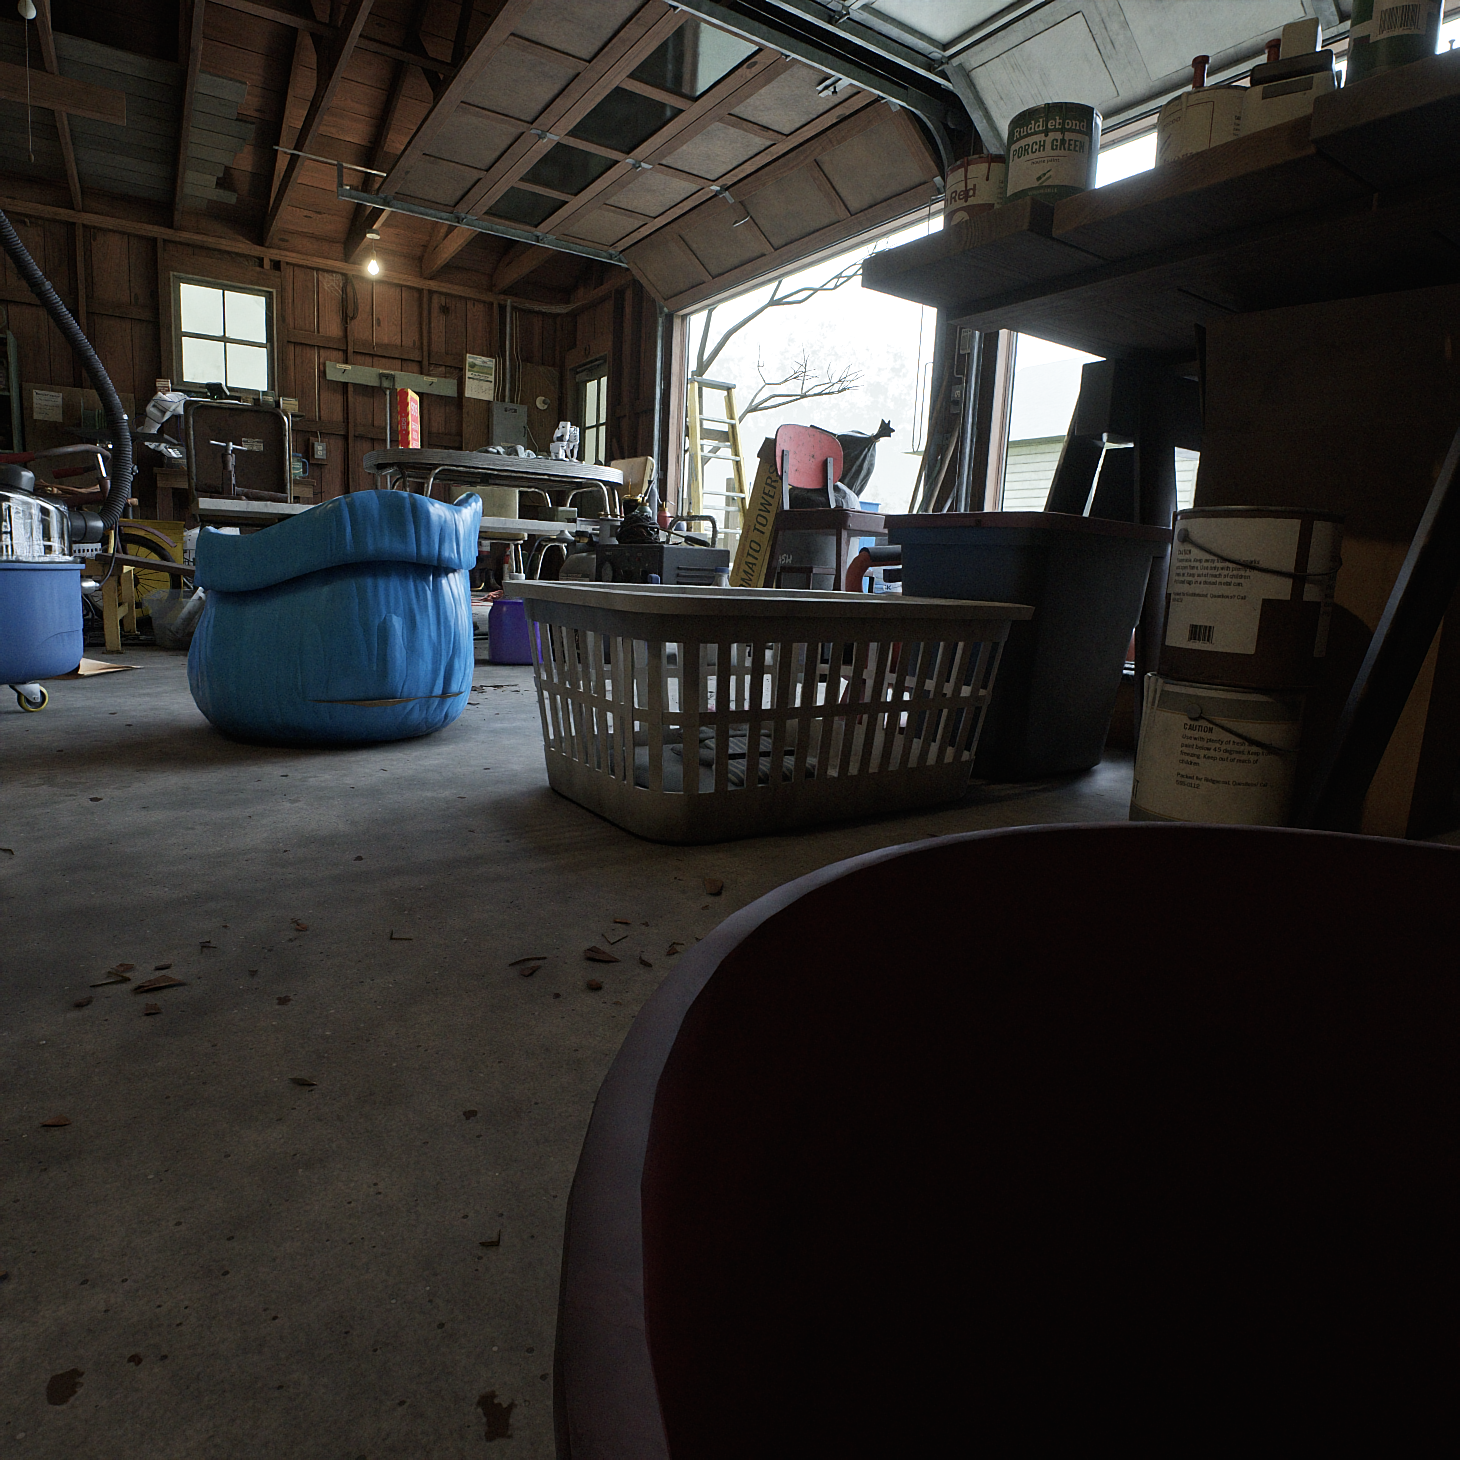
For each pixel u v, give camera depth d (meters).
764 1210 0.139
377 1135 0.441
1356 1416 0.203
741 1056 0.127
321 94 4.455
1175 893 0.199
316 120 4.710
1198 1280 0.209
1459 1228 0.192
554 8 3.429
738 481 7.206
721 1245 0.122
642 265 6.146
